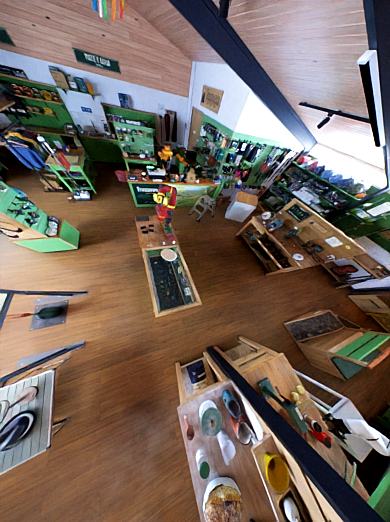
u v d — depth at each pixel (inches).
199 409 40.53
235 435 38.84
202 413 38.22
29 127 138.76
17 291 50.53
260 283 110.90
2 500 42.15
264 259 118.75
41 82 119.93
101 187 149.45
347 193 106.65
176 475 50.45
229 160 117.67
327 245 89.11
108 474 48.04
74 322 72.47
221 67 97.79
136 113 153.19
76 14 96.90
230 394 41.69
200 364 65.10
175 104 154.07
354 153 100.63
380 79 31.43
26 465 46.25
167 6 73.26
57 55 109.80
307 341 86.98
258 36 54.93
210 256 118.43
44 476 45.68
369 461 61.83
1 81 111.32
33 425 43.70
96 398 58.04
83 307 77.42
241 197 137.84
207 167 144.67
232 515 29.64
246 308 95.50
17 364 59.55
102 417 55.31
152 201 138.74
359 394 76.89
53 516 42.13
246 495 33.32
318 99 68.57
